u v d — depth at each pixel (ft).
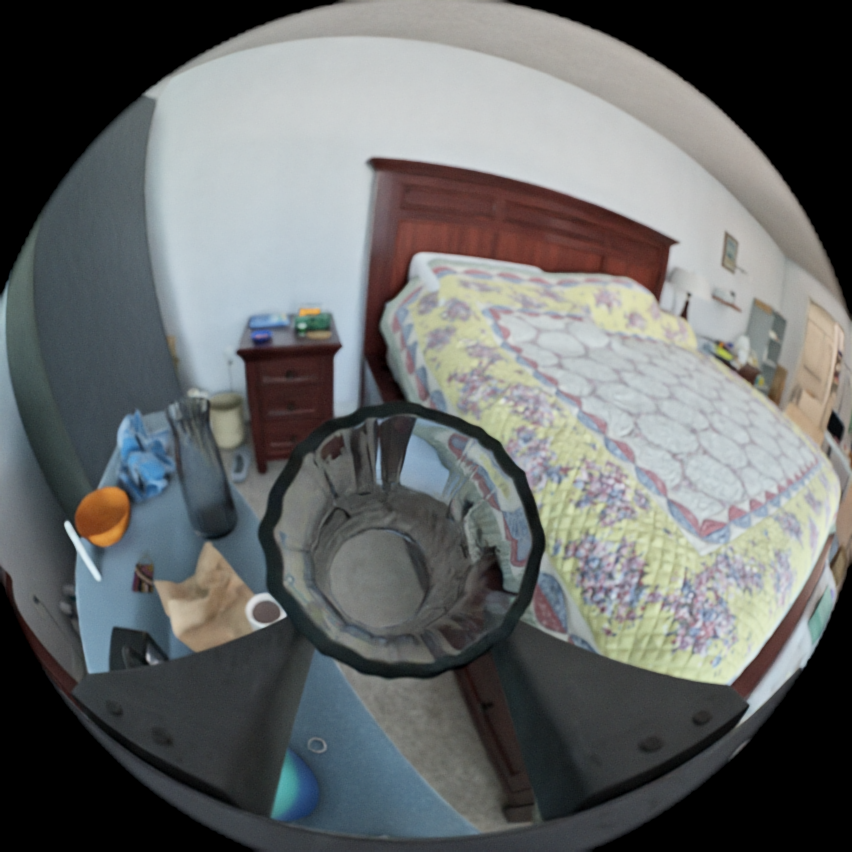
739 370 8.016
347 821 0.707
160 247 4.900
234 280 5.766
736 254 8.211
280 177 5.006
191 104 3.350
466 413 3.358
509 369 3.656
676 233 7.458
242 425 6.483
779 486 2.435
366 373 6.627
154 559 1.510
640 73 2.624
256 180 4.895
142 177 3.104
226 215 5.070
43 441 1.955
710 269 8.373
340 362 7.237
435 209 5.661
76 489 2.305
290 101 4.147
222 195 4.833
